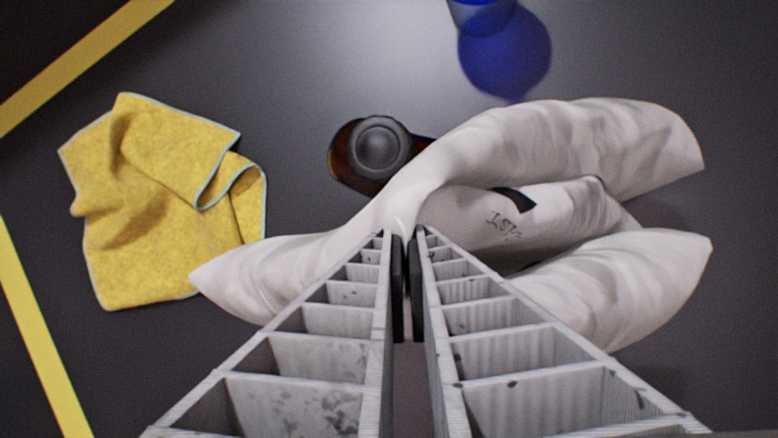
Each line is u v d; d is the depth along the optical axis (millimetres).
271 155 473
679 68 395
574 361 52
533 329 56
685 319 385
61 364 516
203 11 498
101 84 522
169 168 474
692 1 395
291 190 466
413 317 86
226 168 463
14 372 530
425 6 446
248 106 481
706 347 380
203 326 480
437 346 53
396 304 86
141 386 492
